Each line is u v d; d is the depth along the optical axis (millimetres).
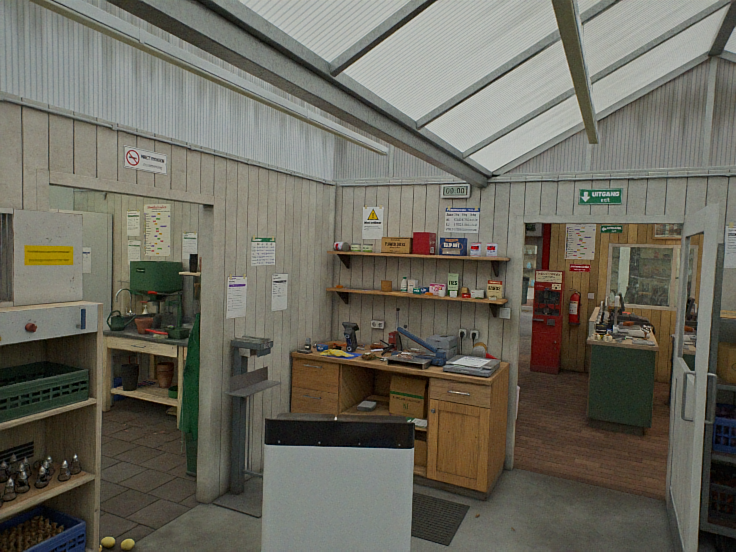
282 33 1639
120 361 6318
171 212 5879
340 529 2621
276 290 4167
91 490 2282
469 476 3774
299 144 4432
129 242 6178
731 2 2887
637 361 5270
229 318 3686
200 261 5471
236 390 3556
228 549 3082
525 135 3774
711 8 2906
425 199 4566
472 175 3897
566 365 8167
